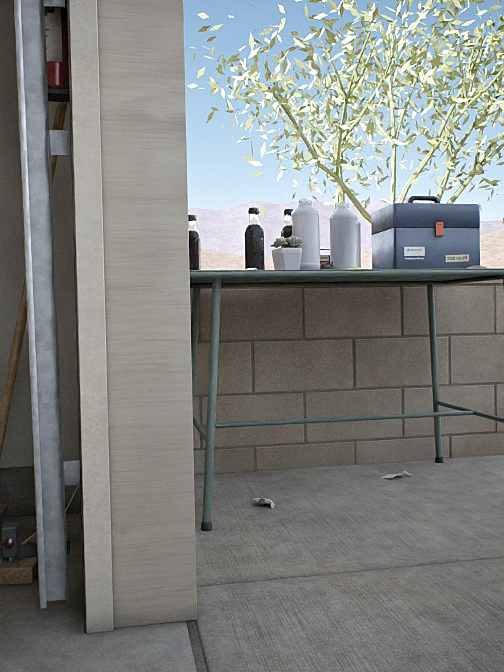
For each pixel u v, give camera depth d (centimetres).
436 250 233.2
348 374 264.6
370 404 266.7
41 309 135.3
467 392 274.4
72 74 123.3
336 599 140.1
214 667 114.0
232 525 190.7
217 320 188.5
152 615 130.2
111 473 127.9
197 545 174.6
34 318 135.0
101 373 125.9
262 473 252.3
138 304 127.9
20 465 203.4
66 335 204.9
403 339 268.4
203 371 253.6
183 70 128.2
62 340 204.7
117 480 128.1
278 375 259.1
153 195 127.8
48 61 145.8
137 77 126.6
